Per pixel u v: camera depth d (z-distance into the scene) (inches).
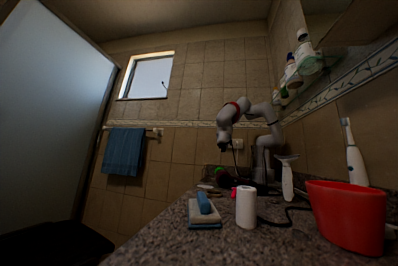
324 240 7.35
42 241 20.32
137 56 52.53
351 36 10.91
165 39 51.99
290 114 27.52
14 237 19.81
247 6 41.99
